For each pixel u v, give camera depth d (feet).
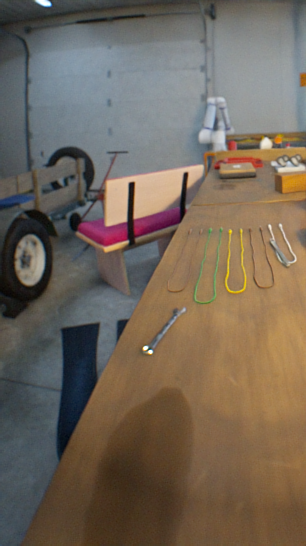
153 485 0.621
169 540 0.445
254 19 19.008
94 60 17.604
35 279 5.823
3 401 2.735
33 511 1.444
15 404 2.762
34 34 17.069
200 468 0.715
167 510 0.539
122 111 17.989
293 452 0.795
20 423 2.481
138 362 1.253
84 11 17.453
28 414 2.672
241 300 1.913
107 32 17.809
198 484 0.650
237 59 18.975
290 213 3.929
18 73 17.021
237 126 19.135
